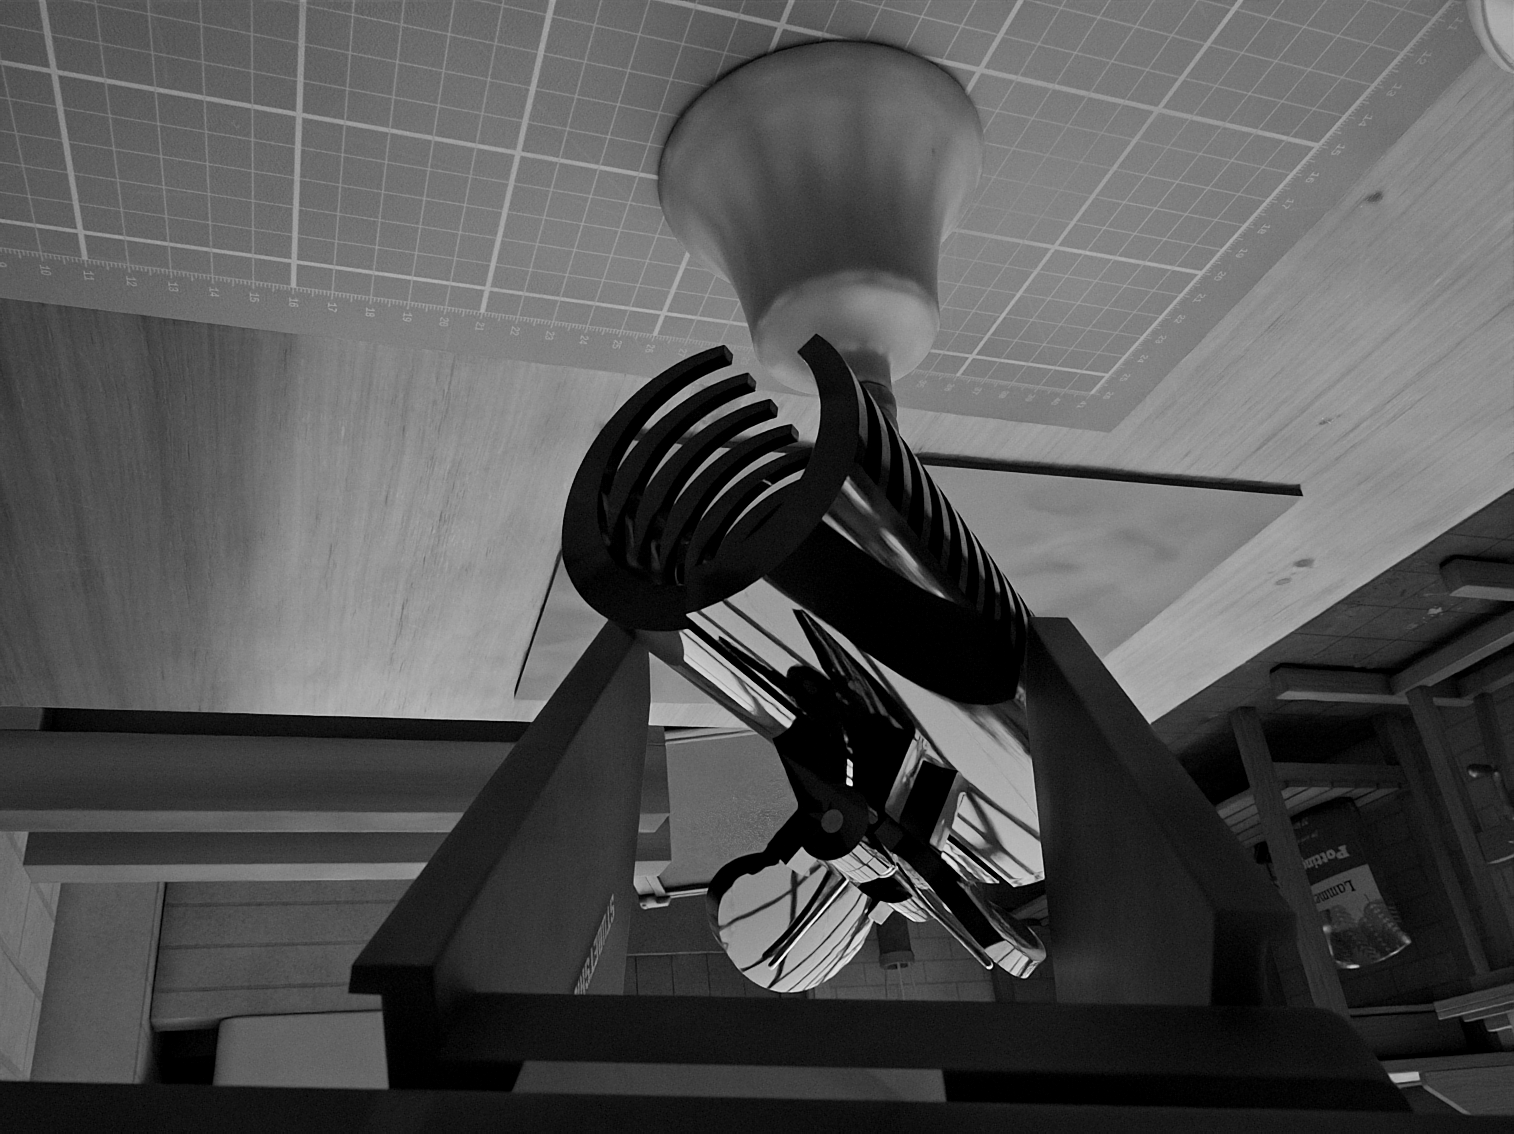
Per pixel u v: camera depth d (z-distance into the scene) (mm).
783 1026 72
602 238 334
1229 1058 68
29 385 369
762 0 275
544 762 99
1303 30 297
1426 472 497
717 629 116
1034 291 371
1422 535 546
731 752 1641
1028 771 154
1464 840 2903
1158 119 317
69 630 501
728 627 116
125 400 379
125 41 269
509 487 442
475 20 273
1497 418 467
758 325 292
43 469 405
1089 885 109
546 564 492
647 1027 72
